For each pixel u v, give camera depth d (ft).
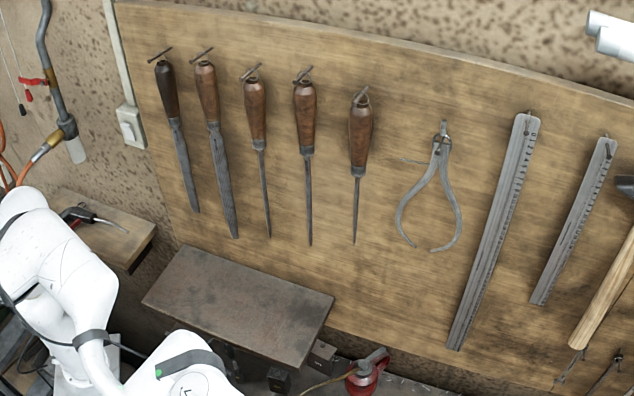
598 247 2.163
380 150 2.359
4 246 1.966
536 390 3.296
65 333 3.234
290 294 3.301
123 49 2.745
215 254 3.539
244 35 2.247
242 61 2.349
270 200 2.911
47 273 2.017
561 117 1.859
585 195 1.936
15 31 3.092
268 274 3.422
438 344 3.173
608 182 1.934
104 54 2.871
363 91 2.113
